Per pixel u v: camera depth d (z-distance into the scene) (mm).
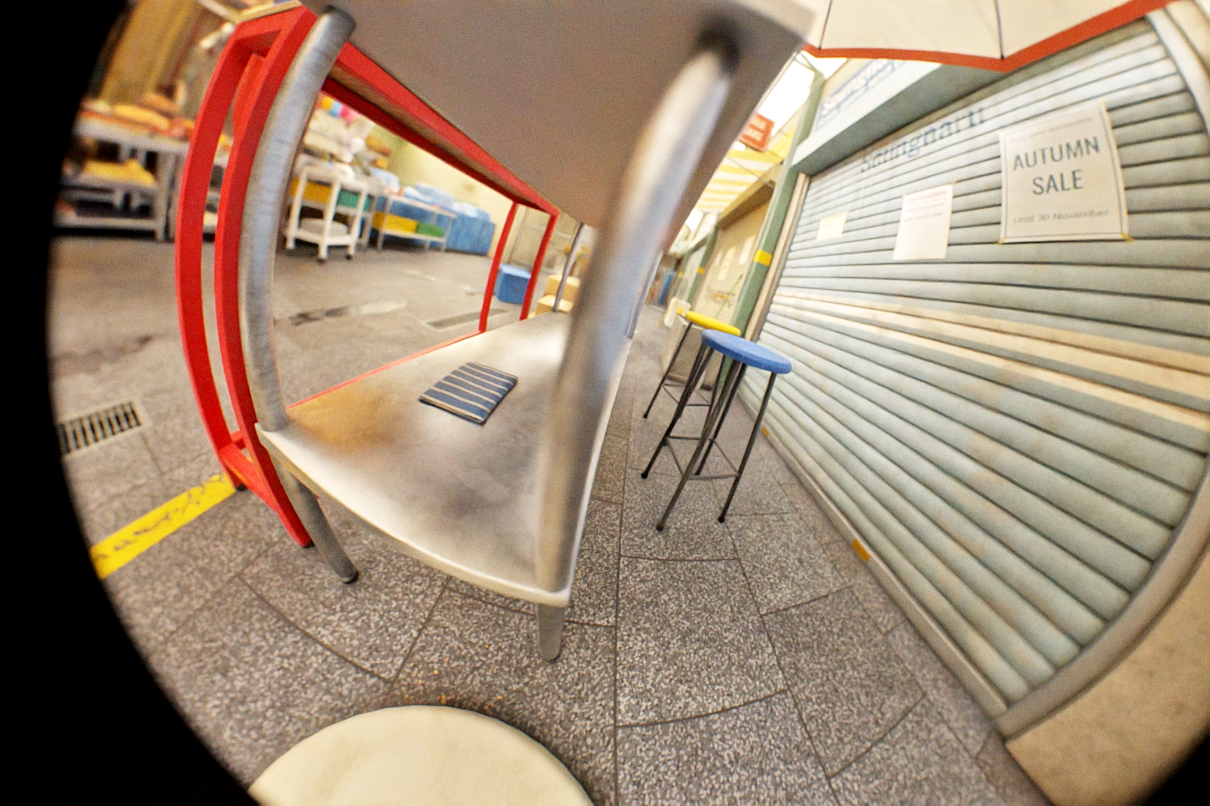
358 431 138
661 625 316
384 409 194
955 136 695
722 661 251
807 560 595
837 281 1444
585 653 206
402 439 183
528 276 2461
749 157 2661
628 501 694
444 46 95
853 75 1451
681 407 802
